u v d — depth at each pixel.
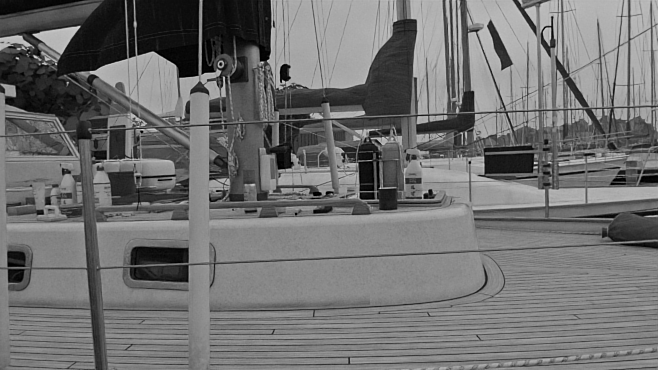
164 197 2.616
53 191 2.337
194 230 1.064
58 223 1.715
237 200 2.313
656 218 2.234
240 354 1.166
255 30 2.243
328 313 1.462
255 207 1.654
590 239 2.508
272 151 2.292
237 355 1.161
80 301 1.615
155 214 1.910
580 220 2.711
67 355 1.192
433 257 1.568
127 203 2.314
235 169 2.301
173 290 1.566
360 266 1.538
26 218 1.952
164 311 1.545
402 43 6.485
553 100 2.819
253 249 1.558
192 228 1.067
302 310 1.503
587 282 1.676
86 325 1.426
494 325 1.293
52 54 2.766
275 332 1.313
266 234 1.562
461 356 1.100
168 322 1.431
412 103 6.614
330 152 2.749
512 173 3.007
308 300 1.520
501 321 1.322
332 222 1.562
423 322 1.344
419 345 1.178
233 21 2.096
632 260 1.978
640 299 1.451
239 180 2.309
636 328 1.214
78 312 1.563
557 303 1.456
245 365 1.100
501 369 1.021
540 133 2.893
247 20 2.167
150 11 2.158
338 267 1.536
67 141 3.363
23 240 1.697
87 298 1.612
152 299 1.572
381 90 6.576
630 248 2.226
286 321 1.402
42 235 1.684
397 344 1.191
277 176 3.062
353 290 1.524
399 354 1.128
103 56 2.358
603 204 4.801
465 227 1.675
